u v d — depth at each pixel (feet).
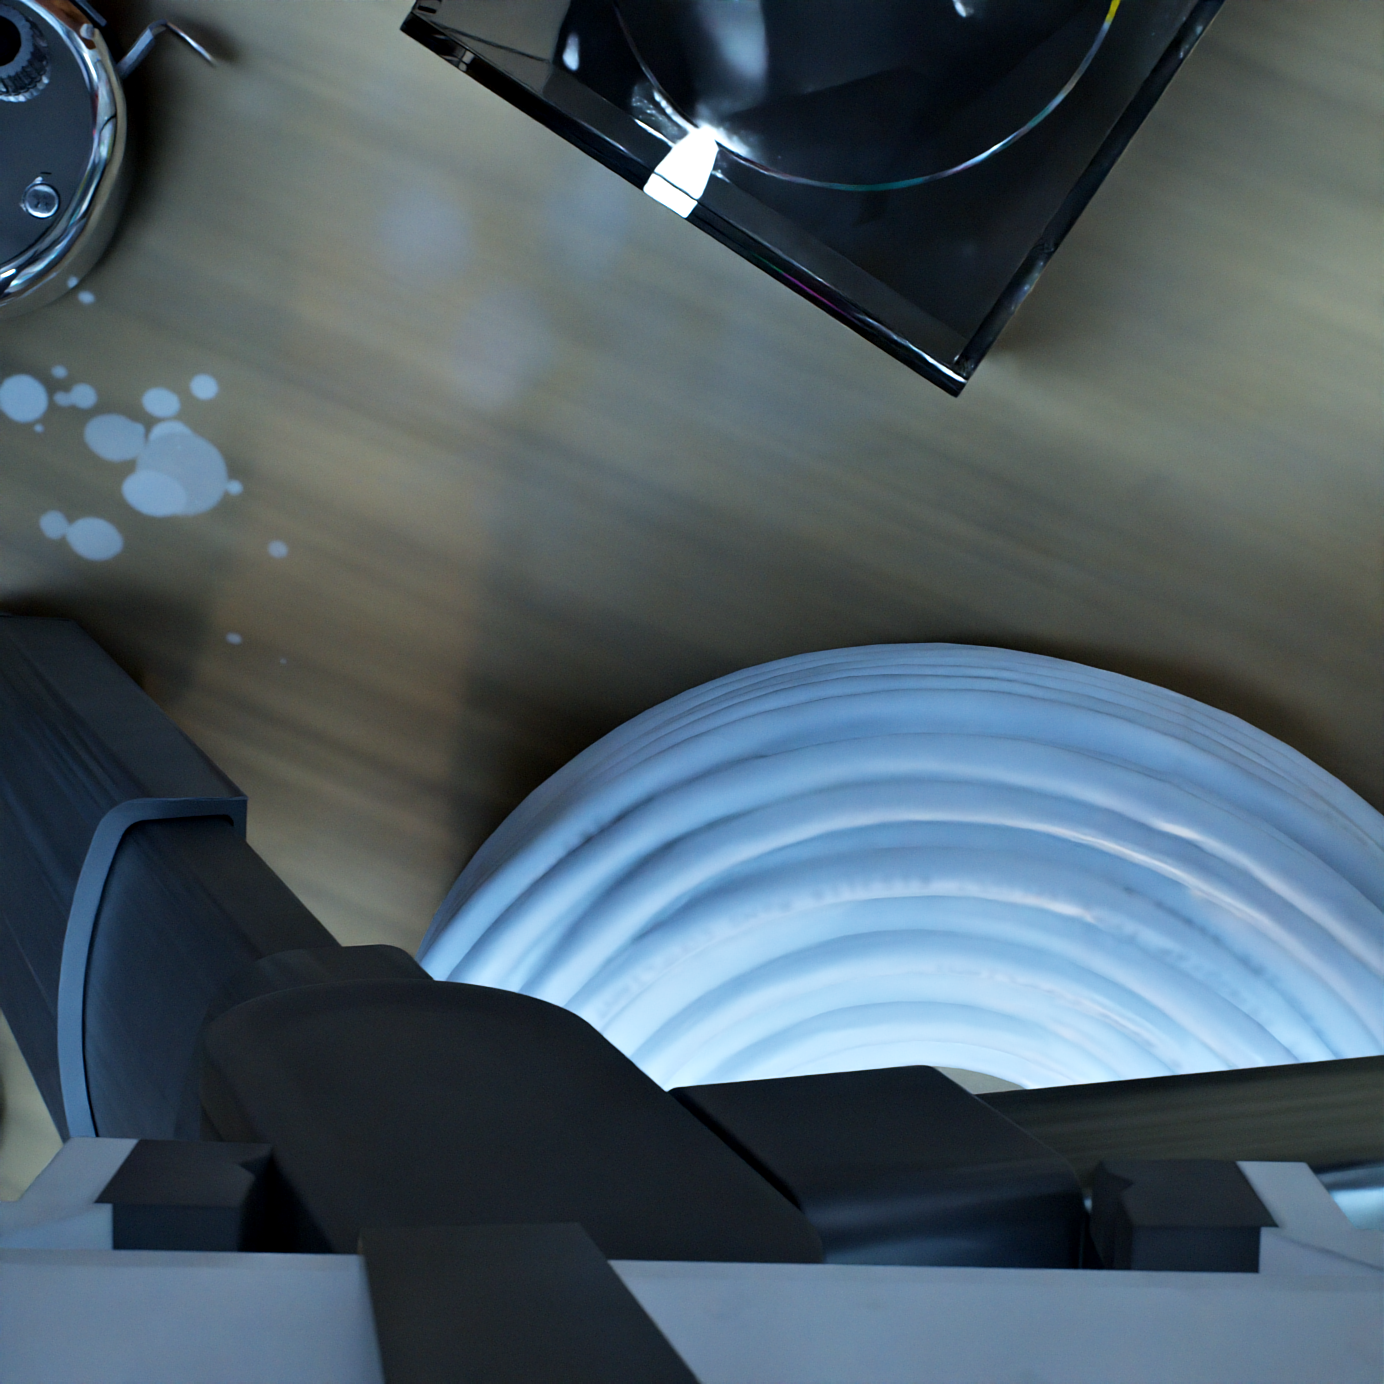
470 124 1.216
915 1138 0.612
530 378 1.234
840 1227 0.574
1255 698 1.216
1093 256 1.189
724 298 1.215
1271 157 1.171
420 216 1.227
